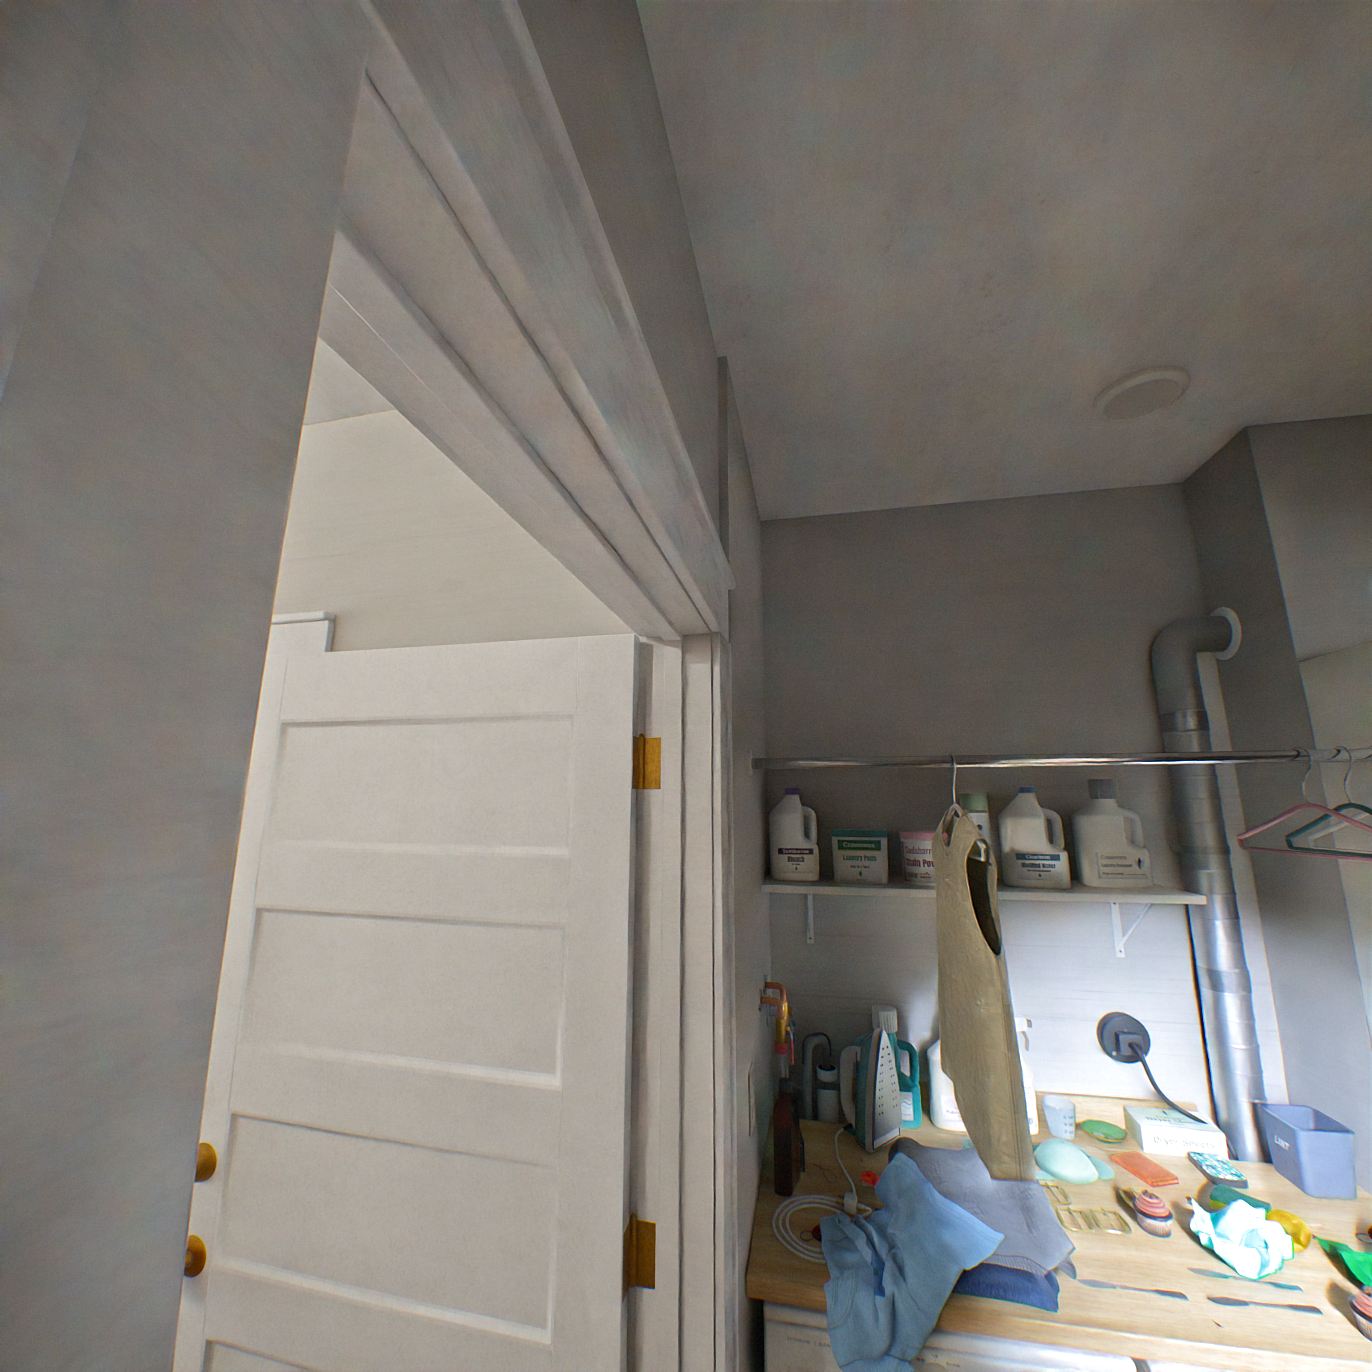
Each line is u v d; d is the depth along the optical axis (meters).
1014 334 1.224
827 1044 1.643
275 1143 1.014
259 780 1.159
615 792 0.996
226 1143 1.024
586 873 0.979
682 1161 0.897
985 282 1.101
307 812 1.133
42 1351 0.114
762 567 2.023
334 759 1.143
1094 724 1.704
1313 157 0.864
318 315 0.197
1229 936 1.450
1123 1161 1.326
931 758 1.252
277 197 0.182
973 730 1.773
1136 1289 0.976
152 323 0.145
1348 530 1.405
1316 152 0.857
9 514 0.117
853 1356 0.955
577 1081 0.916
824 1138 1.461
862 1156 1.384
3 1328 0.109
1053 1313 0.938
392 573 1.373
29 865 0.118
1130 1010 1.548
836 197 0.947
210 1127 1.035
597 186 0.538
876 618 1.904
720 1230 0.871
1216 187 0.914
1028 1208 1.088
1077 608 1.777
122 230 0.138
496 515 1.342
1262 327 1.189
